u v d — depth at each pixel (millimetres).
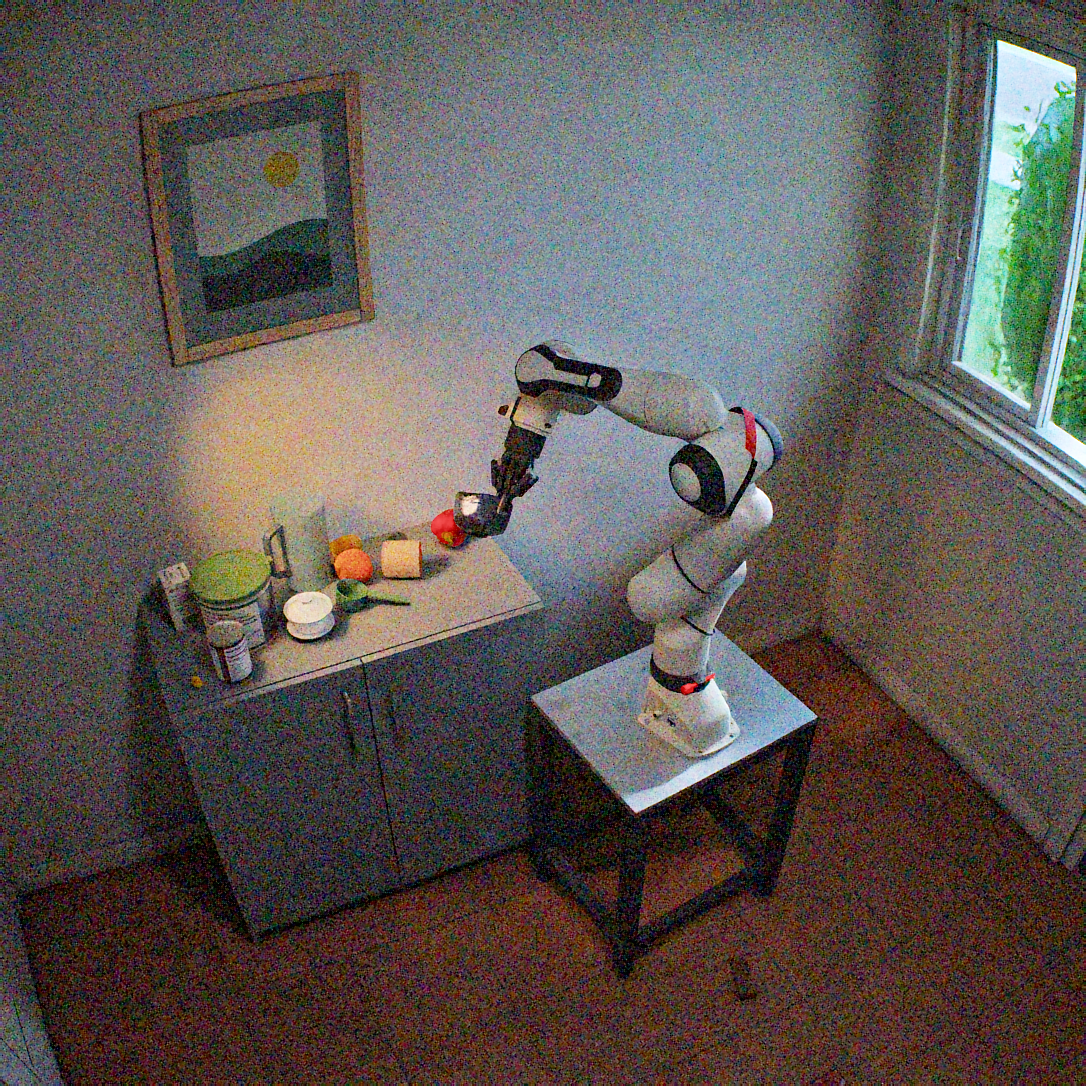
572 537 2678
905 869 2568
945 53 2123
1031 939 2334
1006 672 2608
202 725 1931
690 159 2225
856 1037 2161
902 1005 2222
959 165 2306
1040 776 2556
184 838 2608
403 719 2166
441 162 1977
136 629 2225
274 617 2071
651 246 2309
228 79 1684
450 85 1891
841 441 2954
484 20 1840
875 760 2895
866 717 3039
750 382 2670
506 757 2379
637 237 2280
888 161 2473
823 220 2487
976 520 2583
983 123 2189
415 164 1955
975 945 2344
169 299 1847
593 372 1821
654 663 2094
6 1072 1506
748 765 2102
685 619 2027
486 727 2294
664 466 2691
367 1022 2225
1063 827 2479
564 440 2499
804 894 2523
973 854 2590
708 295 2457
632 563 2827
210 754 1978
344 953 2385
